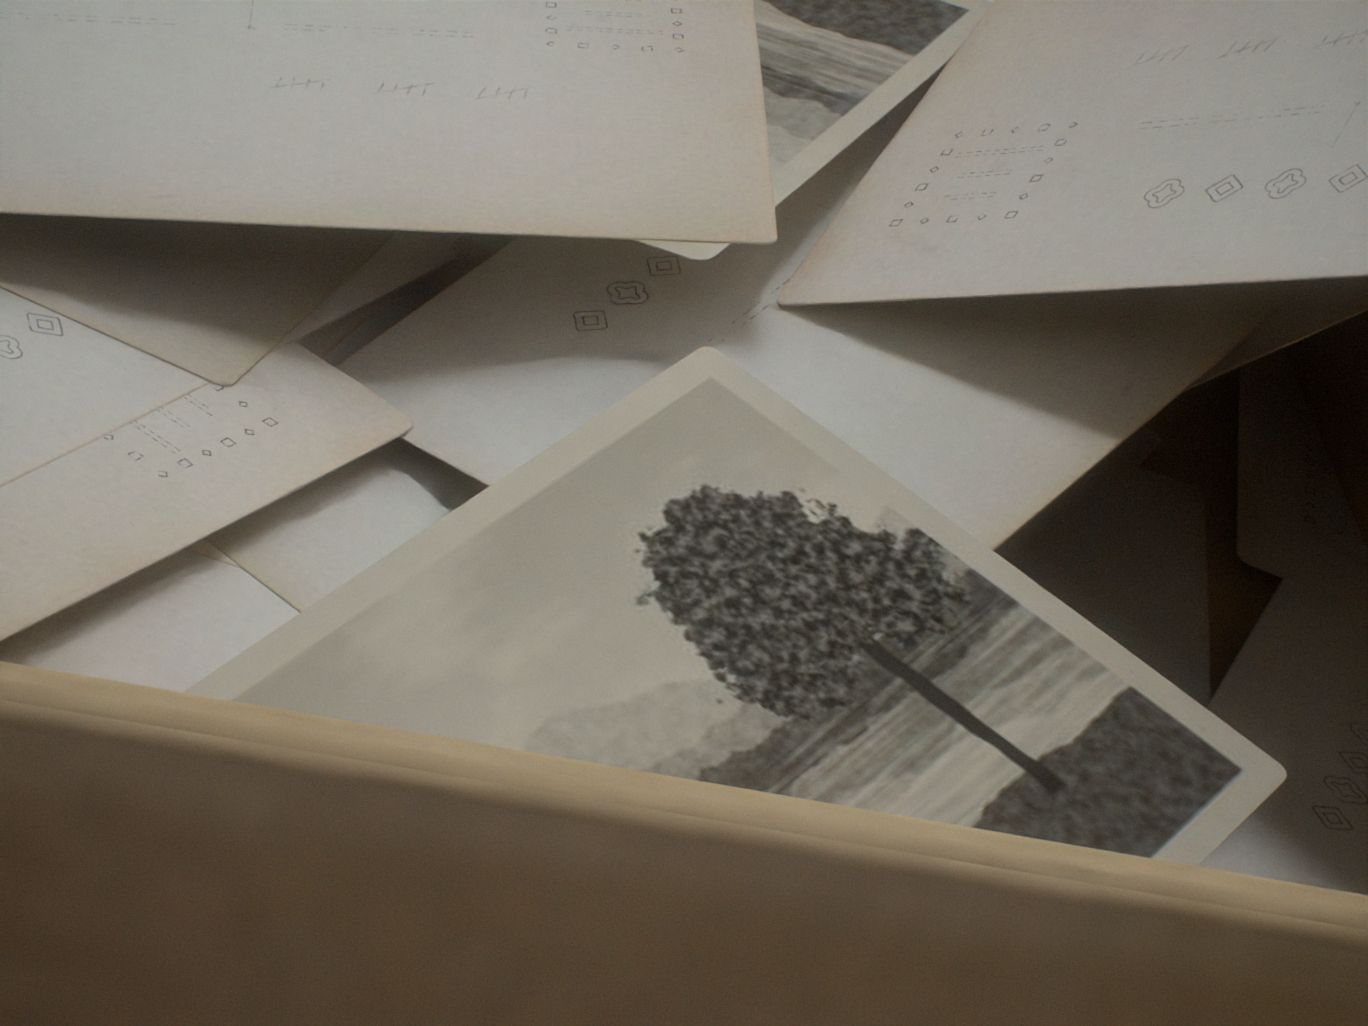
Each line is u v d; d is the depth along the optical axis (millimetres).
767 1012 271
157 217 444
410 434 447
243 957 261
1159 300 456
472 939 263
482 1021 268
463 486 449
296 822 254
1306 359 532
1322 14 463
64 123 462
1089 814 396
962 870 265
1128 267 433
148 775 250
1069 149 462
